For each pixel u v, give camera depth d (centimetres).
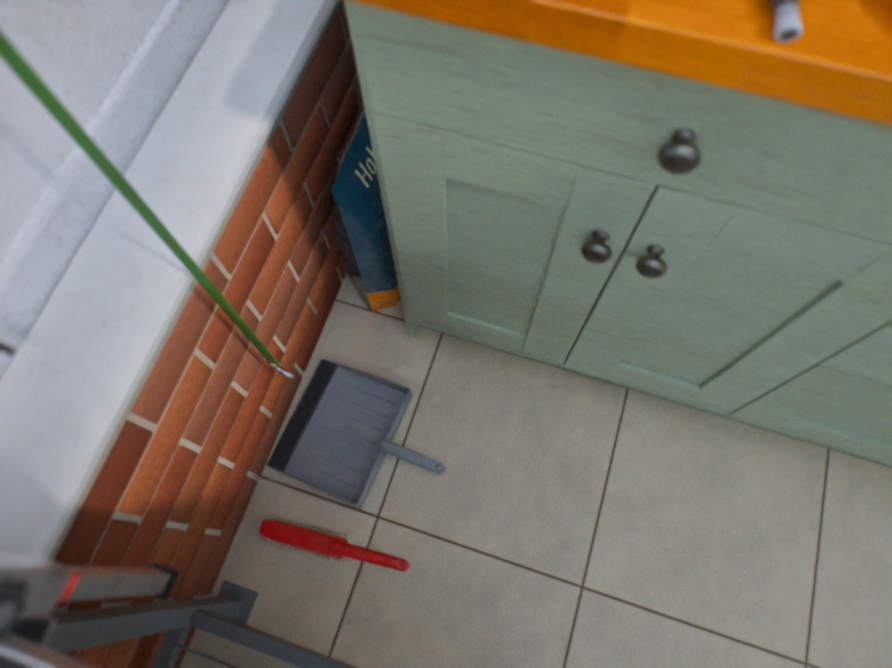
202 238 72.5
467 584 113.7
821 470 119.8
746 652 108.8
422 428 124.3
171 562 95.2
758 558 114.3
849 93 43.0
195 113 78.7
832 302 68.5
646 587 112.9
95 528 72.2
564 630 110.6
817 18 43.0
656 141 55.0
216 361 89.4
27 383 66.1
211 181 74.9
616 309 86.2
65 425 64.4
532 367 128.4
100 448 64.5
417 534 117.0
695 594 112.3
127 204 74.0
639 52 45.4
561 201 67.6
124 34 71.9
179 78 81.2
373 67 57.9
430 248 87.4
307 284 115.4
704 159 55.1
